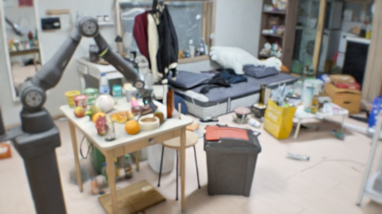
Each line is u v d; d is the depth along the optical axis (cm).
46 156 147.1
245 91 409.1
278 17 543.0
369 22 588.7
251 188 232.3
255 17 546.6
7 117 342.1
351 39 497.1
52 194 154.5
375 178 213.0
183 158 201.8
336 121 365.4
